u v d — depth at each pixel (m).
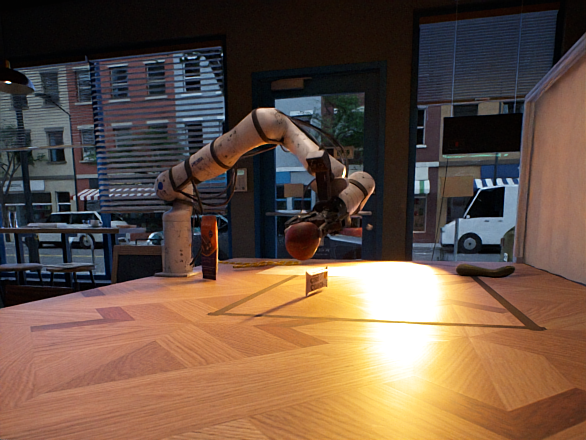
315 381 0.507
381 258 3.290
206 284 1.298
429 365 0.561
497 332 0.724
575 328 0.748
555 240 1.507
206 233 1.375
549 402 0.445
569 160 1.418
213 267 1.374
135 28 3.464
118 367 0.559
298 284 1.288
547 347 0.637
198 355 0.608
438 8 2.967
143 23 3.442
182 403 0.447
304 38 3.172
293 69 3.225
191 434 0.382
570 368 0.547
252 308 0.935
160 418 0.413
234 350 0.630
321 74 3.207
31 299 2.106
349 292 1.139
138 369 0.551
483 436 0.376
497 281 1.329
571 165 1.386
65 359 0.593
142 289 1.208
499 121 2.890
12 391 0.481
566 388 0.482
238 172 3.424
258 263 1.855
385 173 3.186
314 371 0.540
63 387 0.492
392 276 1.462
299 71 3.217
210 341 0.679
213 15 3.302
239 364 0.568
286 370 0.545
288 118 1.261
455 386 0.489
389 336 0.702
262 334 0.719
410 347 0.641
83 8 3.542
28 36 3.700
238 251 3.555
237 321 0.814
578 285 1.239
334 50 3.136
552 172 1.580
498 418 0.410
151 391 0.479
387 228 3.244
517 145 2.887
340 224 0.941
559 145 1.493
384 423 0.401
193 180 1.373
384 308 0.928
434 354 0.607
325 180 1.001
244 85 3.329
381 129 3.145
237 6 3.249
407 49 3.021
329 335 0.711
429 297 1.058
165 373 0.536
